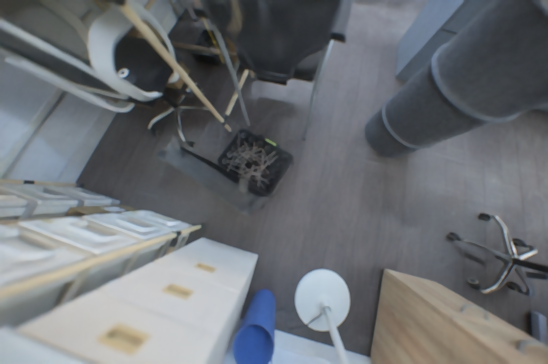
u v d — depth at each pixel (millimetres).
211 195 893
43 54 363
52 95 726
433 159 959
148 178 912
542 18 273
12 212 504
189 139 974
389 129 761
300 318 752
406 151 822
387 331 643
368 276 799
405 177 929
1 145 630
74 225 471
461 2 647
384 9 1293
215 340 307
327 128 1000
